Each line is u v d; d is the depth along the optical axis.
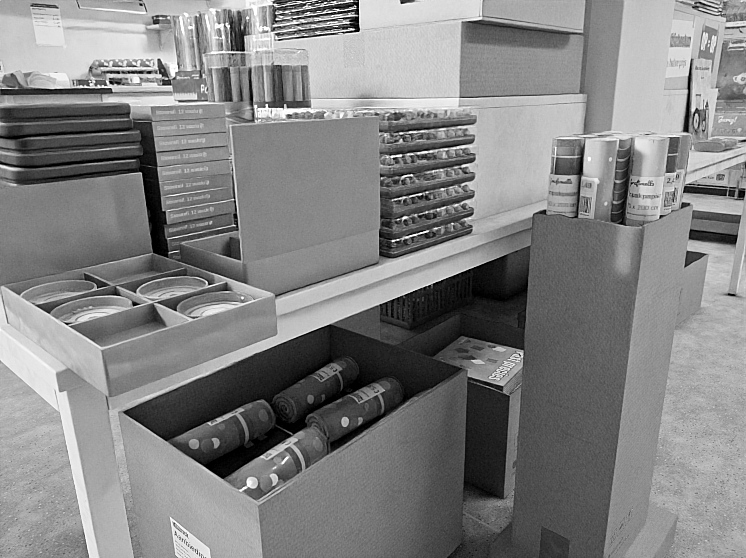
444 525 1.066
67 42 4.644
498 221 0.943
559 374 0.900
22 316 0.512
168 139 0.640
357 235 0.684
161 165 0.642
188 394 0.990
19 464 1.403
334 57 1.014
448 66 0.865
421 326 2.181
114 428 1.548
